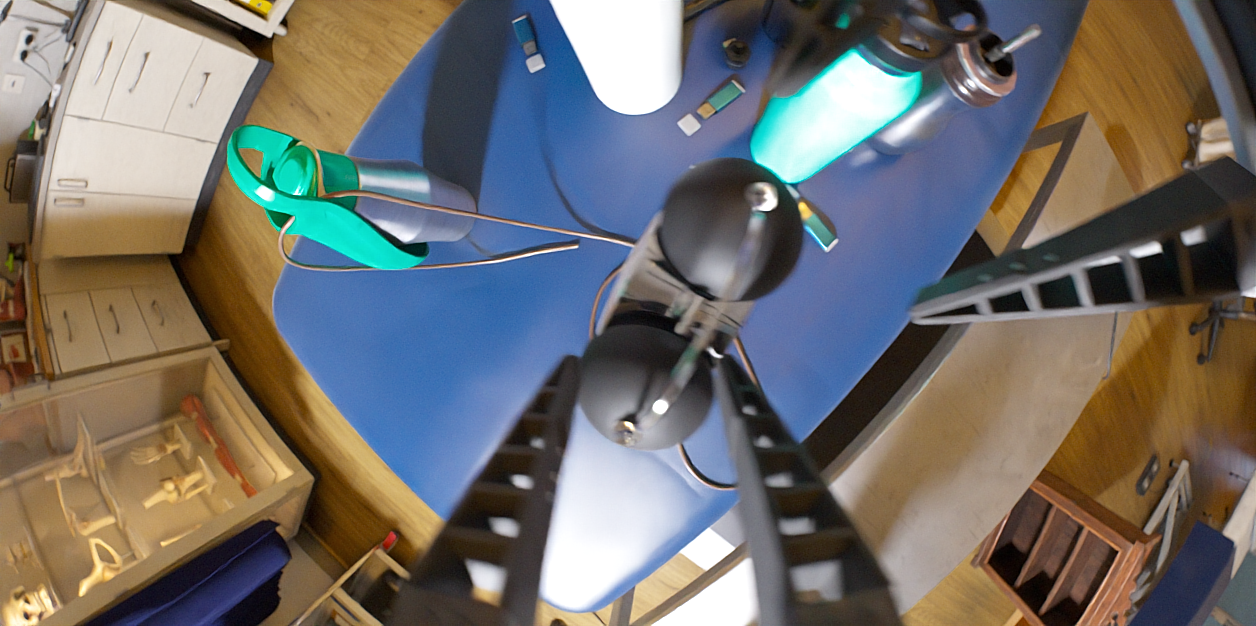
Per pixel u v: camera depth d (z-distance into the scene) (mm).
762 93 371
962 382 420
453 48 396
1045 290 71
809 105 216
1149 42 702
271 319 1223
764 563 73
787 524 85
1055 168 393
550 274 409
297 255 443
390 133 412
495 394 429
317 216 202
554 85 388
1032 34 139
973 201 361
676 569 1160
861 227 376
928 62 134
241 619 652
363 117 1109
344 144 1124
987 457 425
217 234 1227
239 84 990
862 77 172
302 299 447
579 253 404
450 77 399
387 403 446
